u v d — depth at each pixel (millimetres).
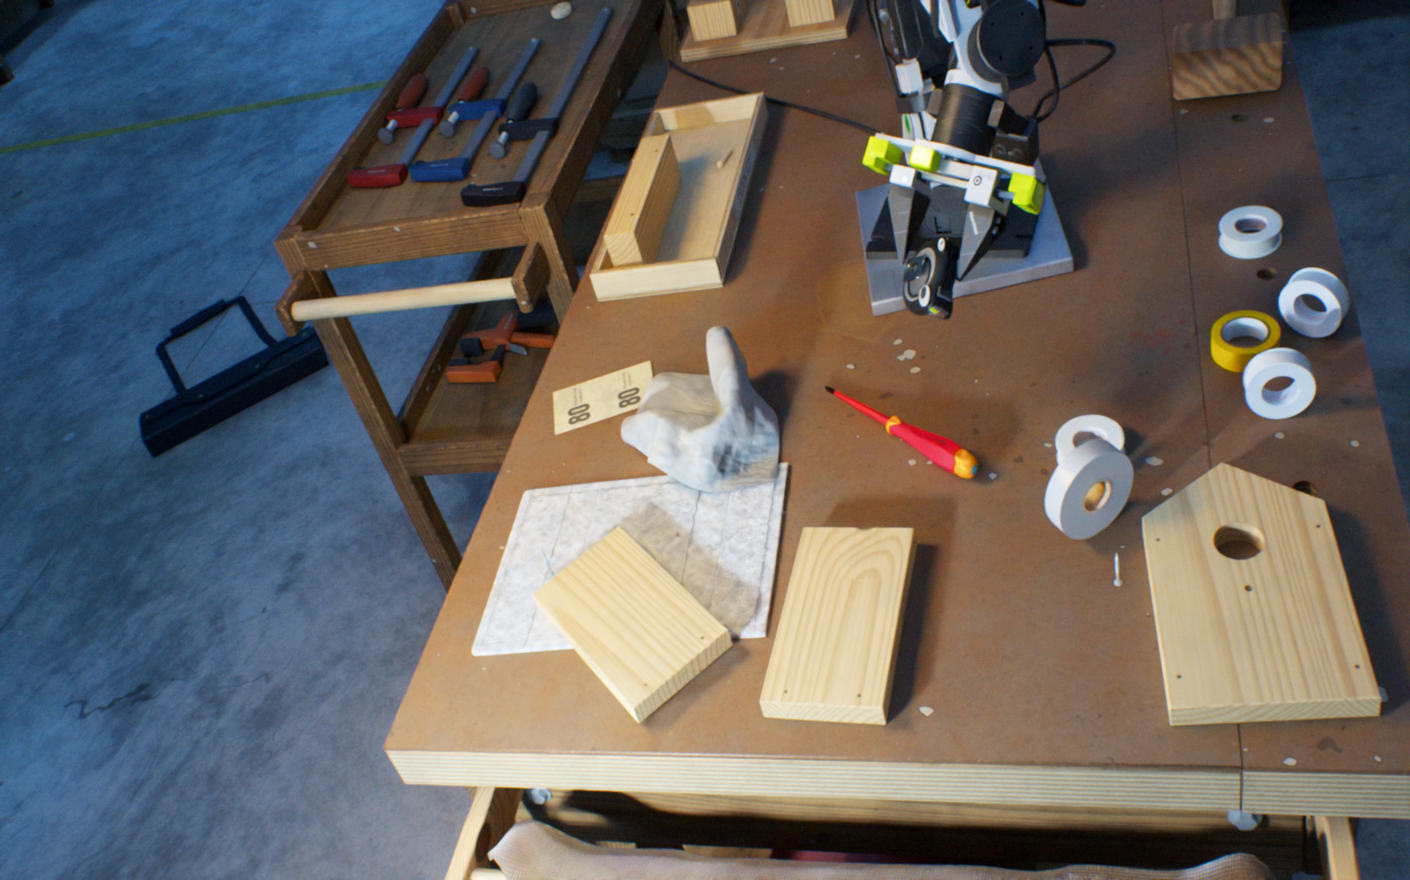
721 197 1613
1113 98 1542
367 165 2028
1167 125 1471
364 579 2671
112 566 2943
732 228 1534
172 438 3213
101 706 2613
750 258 1509
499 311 2344
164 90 5116
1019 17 1028
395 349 3275
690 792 1061
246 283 3753
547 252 1748
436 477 2850
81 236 4318
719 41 1908
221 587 2781
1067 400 1197
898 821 1110
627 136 3549
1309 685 901
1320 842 945
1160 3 1672
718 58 1911
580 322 1511
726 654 1091
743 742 1022
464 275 3445
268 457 3085
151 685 2617
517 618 1184
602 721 1076
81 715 2610
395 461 2077
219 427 3239
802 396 1305
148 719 2547
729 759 1022
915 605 1073
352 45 4903
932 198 1364
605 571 1168
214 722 2491
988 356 1271
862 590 1075
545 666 1138
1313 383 1081
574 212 2528
